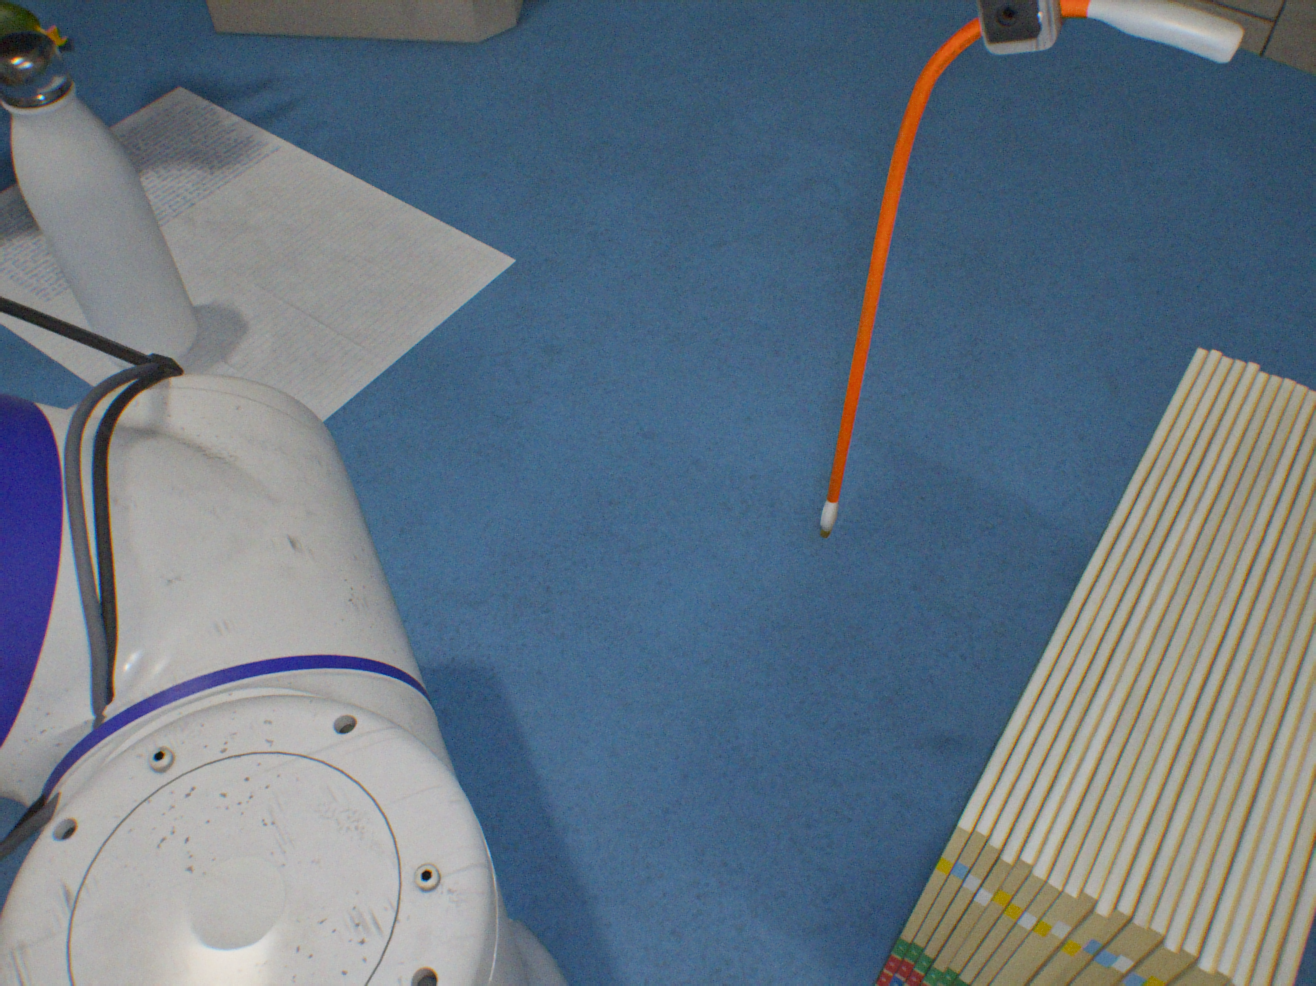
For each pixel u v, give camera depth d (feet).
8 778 1.437
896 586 2.588
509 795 2.289
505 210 3.365
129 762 1.328
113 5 4.018
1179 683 1.566
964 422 2.881
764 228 3.322
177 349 2.939
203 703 1.404
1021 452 2.824
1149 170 3.489
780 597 2.570
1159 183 3.452
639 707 2.406
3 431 1.409
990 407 2.912
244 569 1.546
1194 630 1.616
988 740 2.364
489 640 2.501
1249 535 1.718
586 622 2.529
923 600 2.567
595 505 2.721
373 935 1.212
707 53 3.855
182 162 3.492
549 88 3.732
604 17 3.985
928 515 2.708
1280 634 1.609
